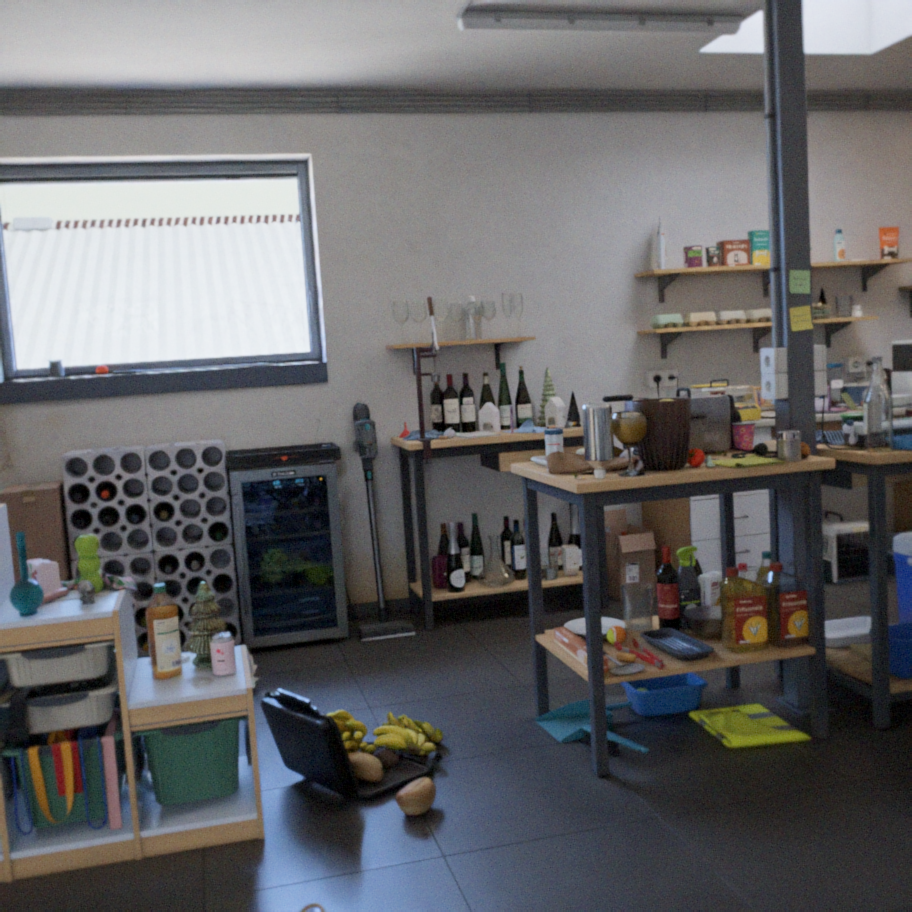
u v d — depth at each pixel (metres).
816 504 3.174
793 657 3.508
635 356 5.435
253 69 4.498
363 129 4.994
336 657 4.492
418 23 4.019
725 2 3.999
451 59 4.535
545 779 3.078
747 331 5.583
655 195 5.391
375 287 5.069
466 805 2.934
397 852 2.680
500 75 4.847
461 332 5.193
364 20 3.944
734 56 4.774
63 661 2.664
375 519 4.871
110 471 4.806
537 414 5.327
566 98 5.231
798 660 3.486
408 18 3.953
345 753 2.915
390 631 4.733
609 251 5.353
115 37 3.960
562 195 5.267
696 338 5.512
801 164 3.340
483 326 5.219
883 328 5.788
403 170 5.057
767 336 5.615
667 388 5.494
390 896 2.462
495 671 4.153
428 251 5.120
